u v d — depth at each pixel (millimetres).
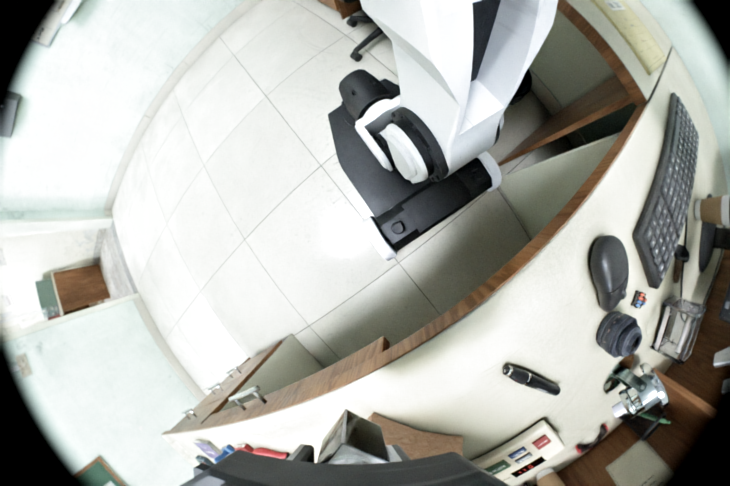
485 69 195
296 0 936
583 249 178
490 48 163
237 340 1101
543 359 190
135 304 1141
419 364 206
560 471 184
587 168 367
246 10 962
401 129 289
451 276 943
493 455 188
